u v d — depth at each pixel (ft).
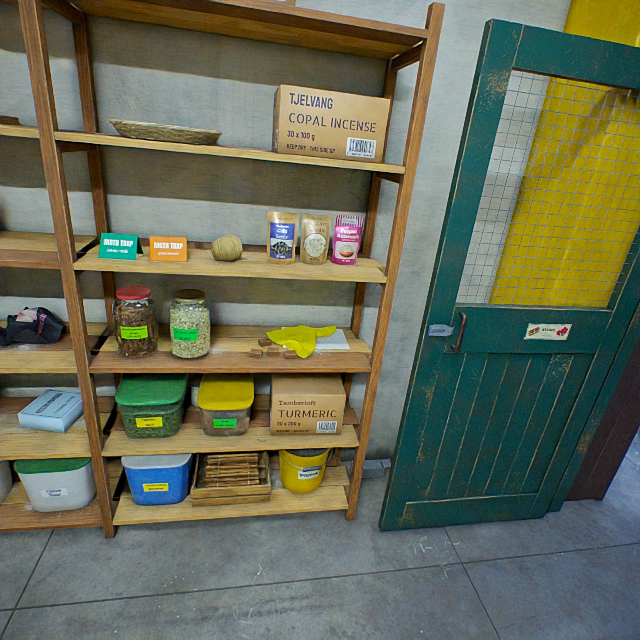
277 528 6.327
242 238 5.767
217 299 6.070
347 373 6.840
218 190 5.451
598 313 5.379
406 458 5.854
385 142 5.432
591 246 5.288
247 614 5.133
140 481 5.822
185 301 4.878
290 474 6.444
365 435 5.921
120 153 5.075
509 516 6.827
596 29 4.854
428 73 4.105
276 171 5.480
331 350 5.802
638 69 4.163
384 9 4.933
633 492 7.828
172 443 5.555
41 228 5.266
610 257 5.410
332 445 5.899
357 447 6.048
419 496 6.282
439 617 5.333
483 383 5.571
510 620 5.385
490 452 6.155
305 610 5.249
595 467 7.117
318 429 5.968
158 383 5.707
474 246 6.444
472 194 4.407
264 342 5.677
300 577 5.645
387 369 7.124
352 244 5.214
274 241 4.906
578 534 6.787
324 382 6.039
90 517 5.802
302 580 5.622
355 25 3.834
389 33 3.960
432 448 5.908
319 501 6.486
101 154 5.023
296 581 5.601
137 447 5.418
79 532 5.920
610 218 5.167
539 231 5.748
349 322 6.614
